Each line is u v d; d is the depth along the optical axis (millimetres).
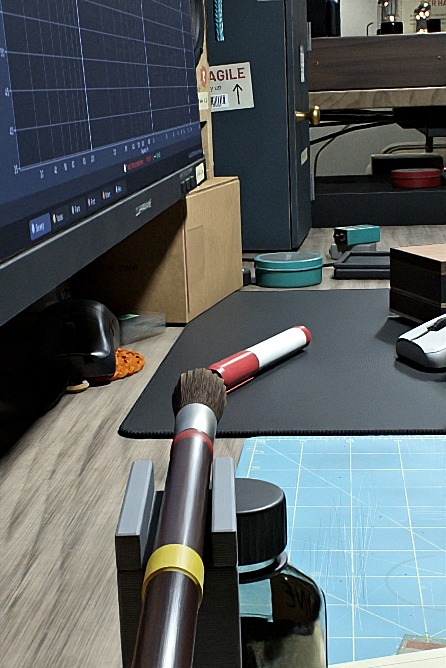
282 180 1319
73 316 797
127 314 919
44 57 442
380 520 504
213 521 239
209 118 1057
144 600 203
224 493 255
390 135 2943
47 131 440
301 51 1374
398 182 1690
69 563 479
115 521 523
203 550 244
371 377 747
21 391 759
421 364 760
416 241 1391
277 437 629
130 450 626
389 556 466
